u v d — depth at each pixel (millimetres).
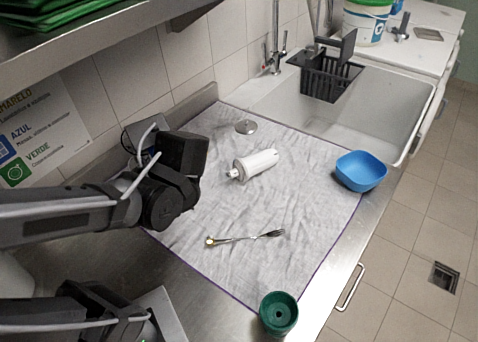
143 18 317
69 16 276
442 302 1298
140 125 450
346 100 1247
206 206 639
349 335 1242
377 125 1224
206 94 881
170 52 731
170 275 534
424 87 1013
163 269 543
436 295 1324
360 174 671
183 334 445
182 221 613
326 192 647
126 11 296
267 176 690
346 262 531
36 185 589
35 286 526
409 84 1042
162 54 715
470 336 1174
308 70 1091
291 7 1088
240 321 471
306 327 458
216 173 707
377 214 599
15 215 170
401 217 1648
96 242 591
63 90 551
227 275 526
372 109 1196
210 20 791
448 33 1410
